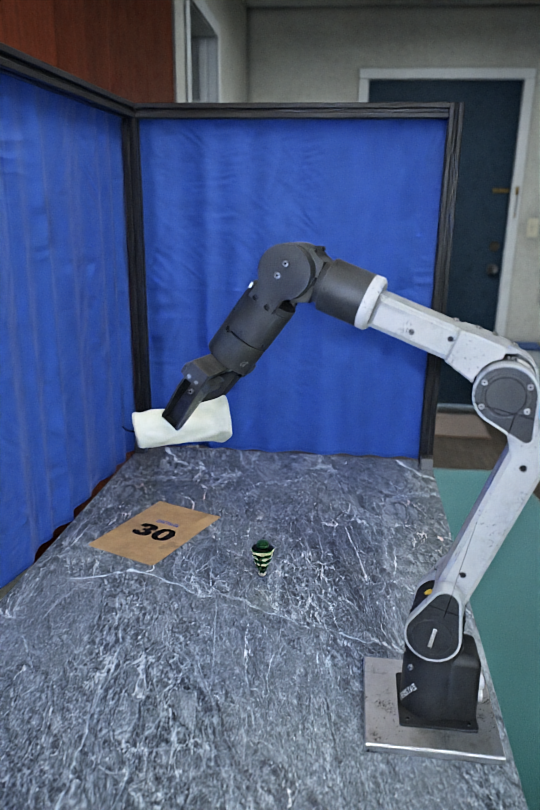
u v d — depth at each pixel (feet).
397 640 3.105
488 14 12.761
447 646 2.398
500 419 2.113
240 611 3.309
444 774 2.376
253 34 13.234
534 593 7.812
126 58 6.015
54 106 3.770
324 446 5.381
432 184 4.719
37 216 3.631
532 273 14.101
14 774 2.350
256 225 4.960
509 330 14.499
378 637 3.125
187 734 2.538
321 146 4.729
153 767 2.387
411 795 2.289
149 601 3.381
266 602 3.387
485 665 2.944
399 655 3.002
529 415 2.079
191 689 2.773
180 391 2.445
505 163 13.519
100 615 3.261
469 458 12.037
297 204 4.899
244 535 4.068
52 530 4.008
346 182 4.803
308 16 13.051
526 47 12.867
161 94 7.233
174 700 2.710
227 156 4.831
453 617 2.362
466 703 2.534
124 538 4.003
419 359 5.106
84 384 4.420
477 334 2.144
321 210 4.855
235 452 5.426
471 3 12.629
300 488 4.755
